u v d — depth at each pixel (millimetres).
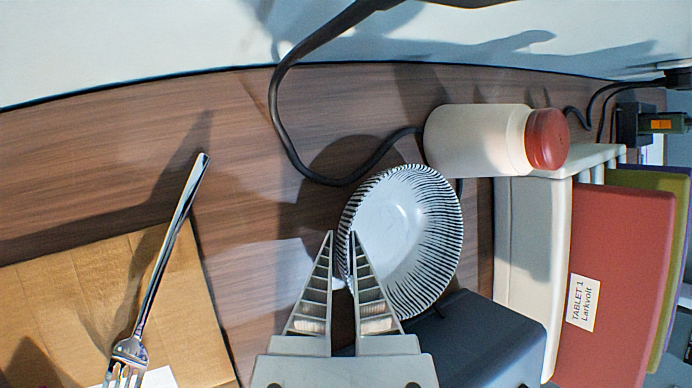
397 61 258
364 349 125
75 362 159
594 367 226
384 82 242
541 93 337
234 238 205
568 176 232
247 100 200
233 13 117
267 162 210
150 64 153
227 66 195
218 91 192
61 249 157
